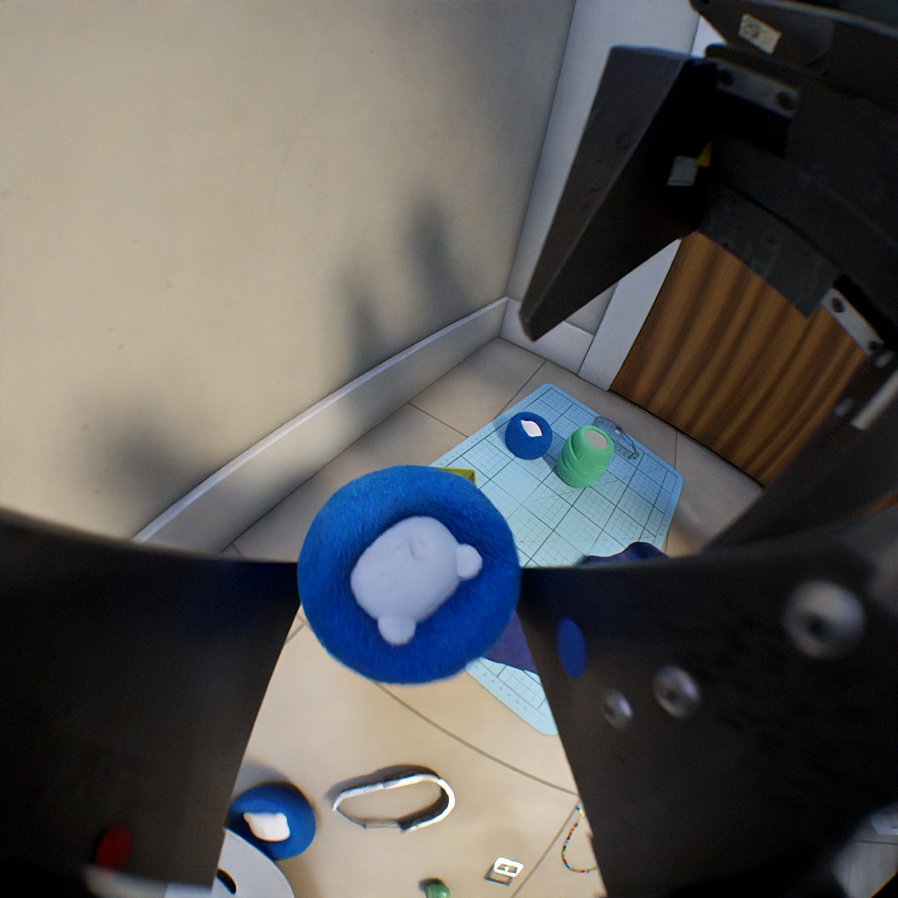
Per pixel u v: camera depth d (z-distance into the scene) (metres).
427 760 0.184
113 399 0.141
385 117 0.190
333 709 0.204
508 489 0.394
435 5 0.124
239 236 0.167
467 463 0.414
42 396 0.094
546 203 0.474
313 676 0.220
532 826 0.141
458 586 0.082
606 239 0.074
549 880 0.095
